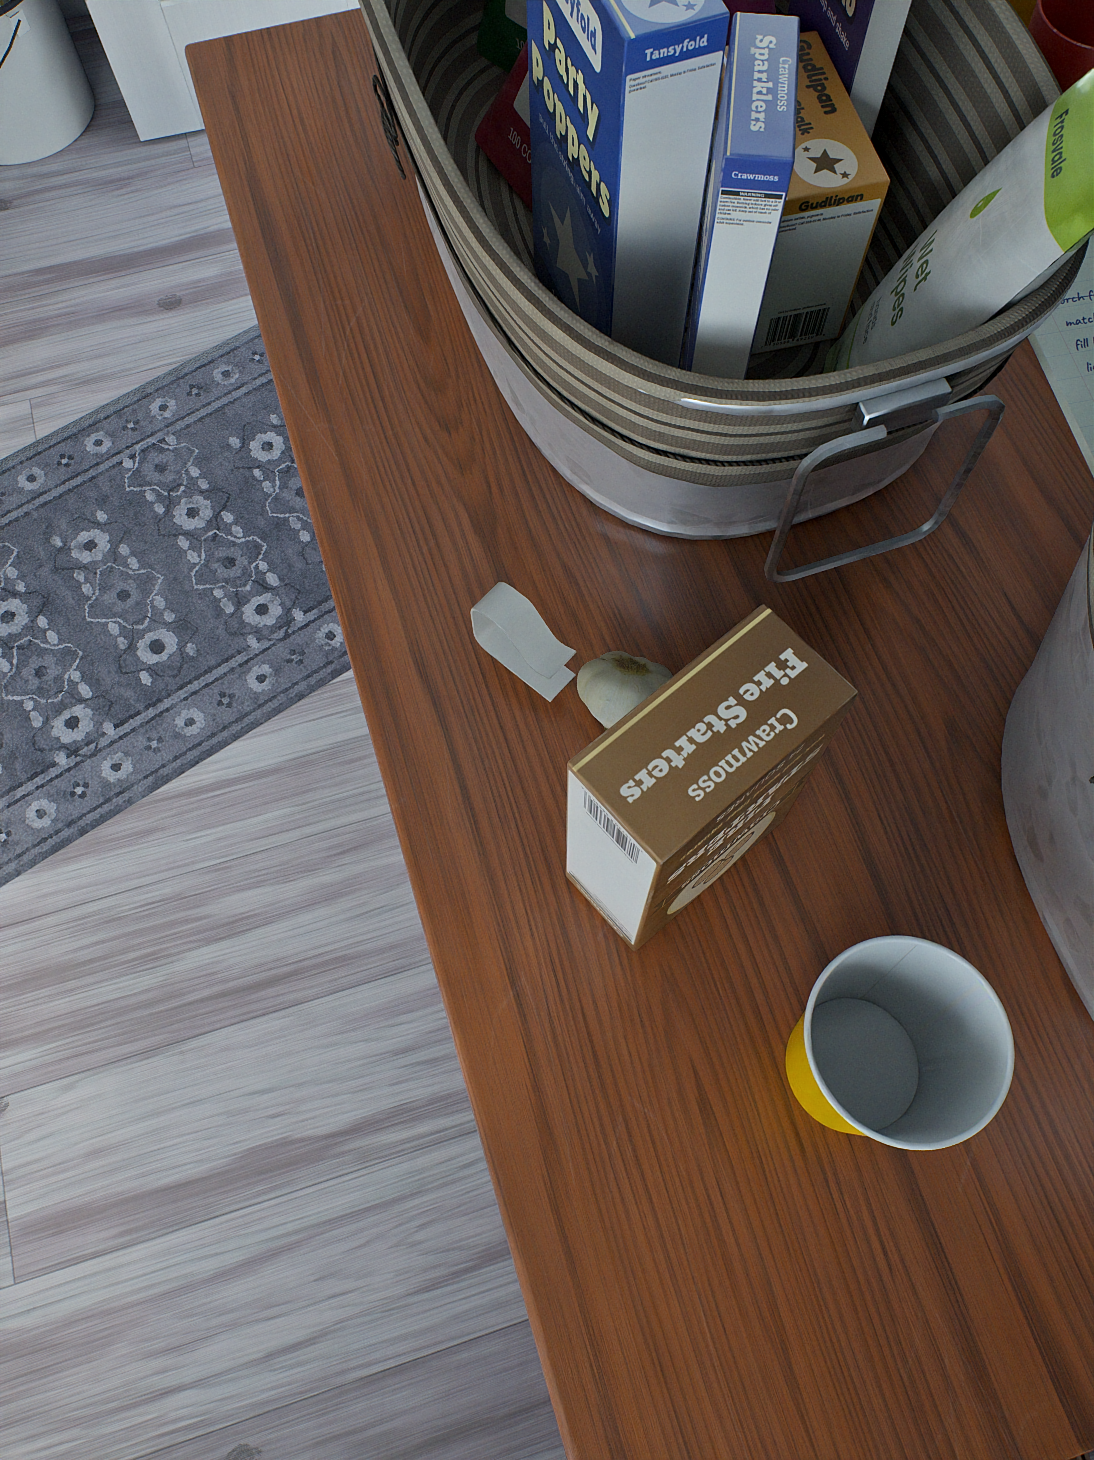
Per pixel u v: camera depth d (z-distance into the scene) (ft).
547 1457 3.537
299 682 4.586
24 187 5.700
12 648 4.652
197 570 4.796
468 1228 3.797
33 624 4.696
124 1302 3.713
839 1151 1.587
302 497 4.939
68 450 5.043
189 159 5.773
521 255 2.223
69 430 5.087
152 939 4.188
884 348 1.740
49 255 5.520
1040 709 1.548
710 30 1.428
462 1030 1.655
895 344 1.714
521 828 1.777
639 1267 1.530
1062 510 2.006
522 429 2.081
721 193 1.350
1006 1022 1.359
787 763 1.344
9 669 4.614
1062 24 2.199
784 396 1.471
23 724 4.517
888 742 1.832
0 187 5.701
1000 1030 1.370
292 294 2.211
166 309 5.382
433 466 2.049
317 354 2.152
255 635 4.671
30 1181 3.860
